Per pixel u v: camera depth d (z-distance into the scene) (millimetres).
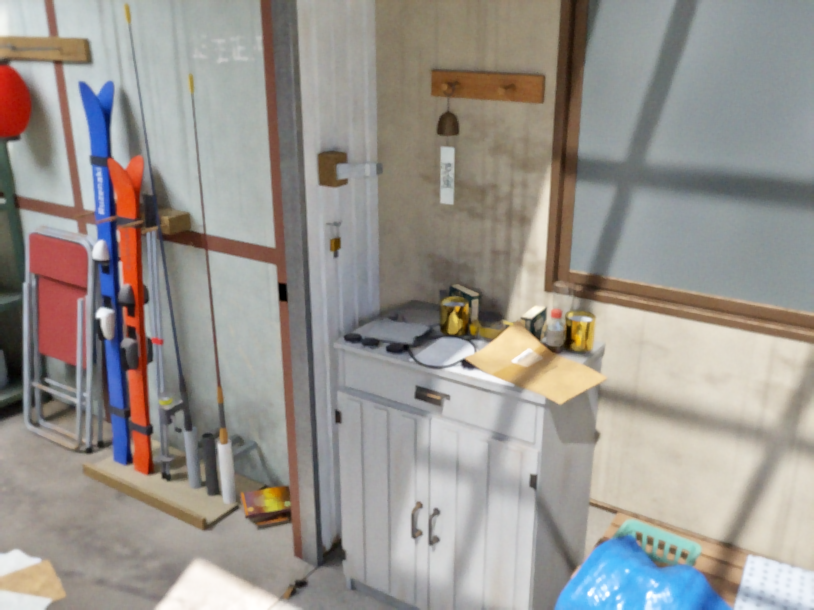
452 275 2457
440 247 2451
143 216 2839
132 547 2738
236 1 2457
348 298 2497
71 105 3043
